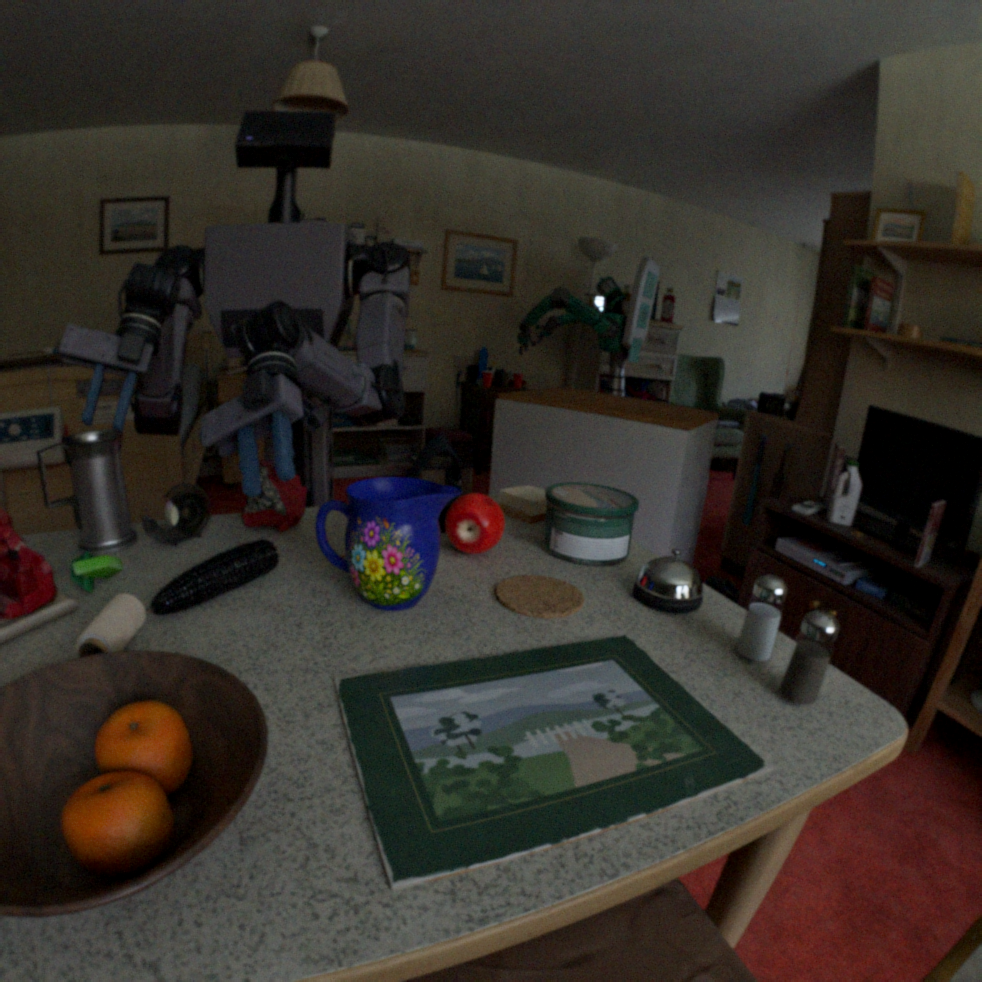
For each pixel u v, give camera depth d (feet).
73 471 2.017
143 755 0.946
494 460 7.481
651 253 14.763
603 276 14.481
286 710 1.401
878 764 1.419
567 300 10.170
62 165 8.239
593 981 1.600
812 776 1.306
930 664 5.011
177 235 9.970
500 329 13.945
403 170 11.368
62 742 1.038
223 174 9.840
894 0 3.692
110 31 4.916
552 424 6.921
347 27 5.948
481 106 9.015
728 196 13.037
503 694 1.538
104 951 0.728
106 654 1.163
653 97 7.845
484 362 13.343
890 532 5.682
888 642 5.179
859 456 6.158
